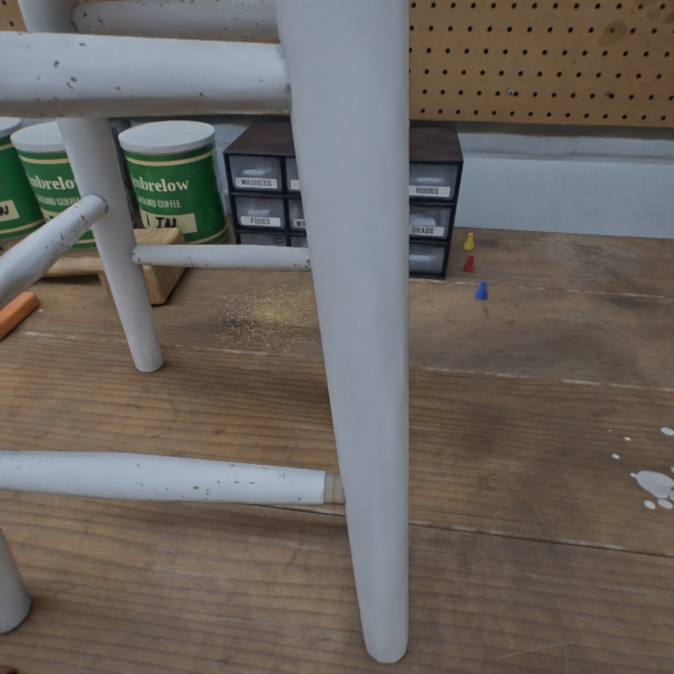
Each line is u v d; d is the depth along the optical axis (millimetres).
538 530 372
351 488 215
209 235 729
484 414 469
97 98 137
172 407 477
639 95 646
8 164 715
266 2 288
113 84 133
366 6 115
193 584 340
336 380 183
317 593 335
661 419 463
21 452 242
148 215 700
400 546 238
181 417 466
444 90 674
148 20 291
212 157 687
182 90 134
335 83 124
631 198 749
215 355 541
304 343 558
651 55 617
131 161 657
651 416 466
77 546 363
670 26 596
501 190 768
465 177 763
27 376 514
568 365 526
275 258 408
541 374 514
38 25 291
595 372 517
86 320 595
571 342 558
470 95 673
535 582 341
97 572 347
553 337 565
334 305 163
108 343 558
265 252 409
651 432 450
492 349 548
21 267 285
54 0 284
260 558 355
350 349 169
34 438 446
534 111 675
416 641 311
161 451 434
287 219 646
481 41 633
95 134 341
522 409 474
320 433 450
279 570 348
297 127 136
